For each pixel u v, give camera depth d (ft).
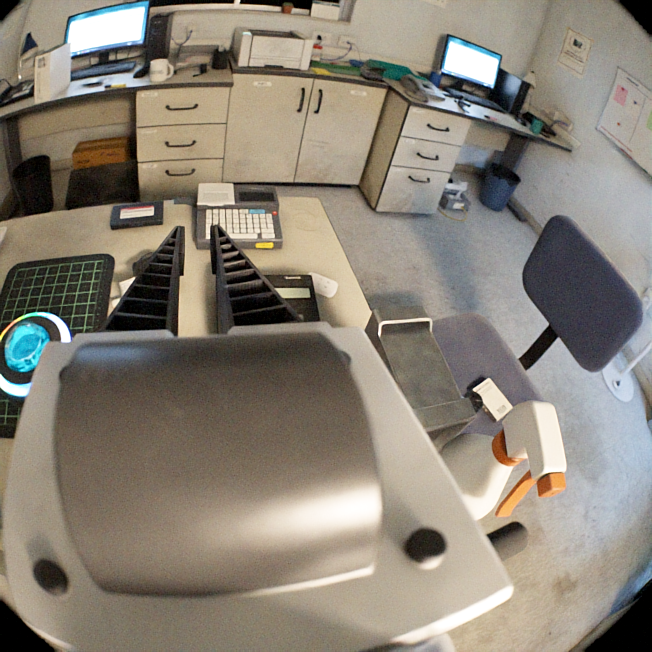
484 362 3.385
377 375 0.255
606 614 2.458
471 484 0.997
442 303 6.095
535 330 6.160
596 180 6.603
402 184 6.971
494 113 6.787
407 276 6.361
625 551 3.339
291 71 5.534
